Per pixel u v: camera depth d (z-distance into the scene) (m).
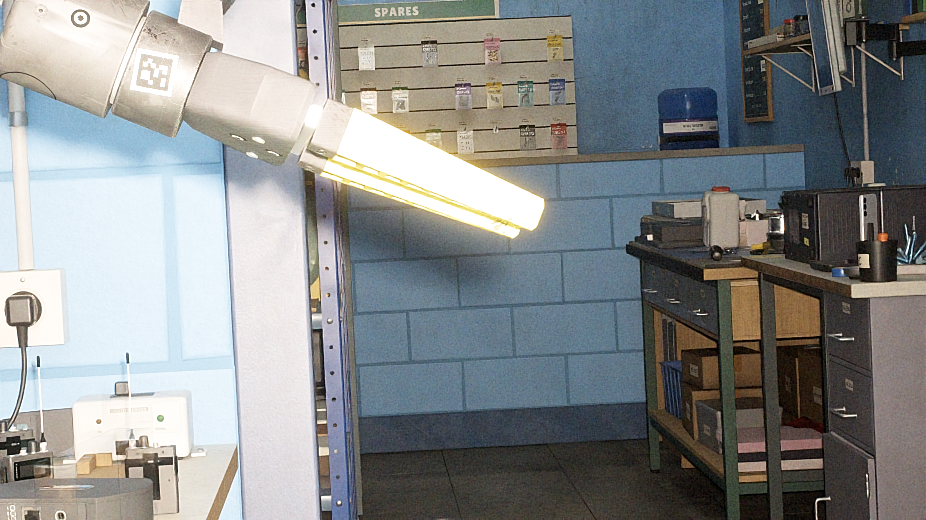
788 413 6.971
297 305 2.153
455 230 8.027
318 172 0.982
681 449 6.524
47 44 0.904
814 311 5.733
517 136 9.633
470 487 7.121
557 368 8.075
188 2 0.927
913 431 4.420
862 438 4.530
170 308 2.140
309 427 2.160
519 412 8.068
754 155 8.071
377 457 7.932
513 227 0.978
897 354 4.410
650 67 9.667
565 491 6.946
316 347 5.496
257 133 0.899
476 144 9.625
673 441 6.687
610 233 8.059
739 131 9.413
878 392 4.412
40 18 0.902
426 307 8.037
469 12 9.590
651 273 6.998
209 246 2.137
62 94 0.919
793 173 8.082
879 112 6.895
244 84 0.894
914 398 4.416
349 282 6.648
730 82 9.576
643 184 8.056
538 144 9.639
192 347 2.141
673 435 6.681
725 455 5.700
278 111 0.889
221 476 1.921
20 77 0.917
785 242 5.391
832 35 5.512
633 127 9.677
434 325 8.042
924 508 4.429
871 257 4.403
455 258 8.035
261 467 2.160
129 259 2.133
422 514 6.636
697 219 7.292
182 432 2.034
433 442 8.057
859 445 4.561
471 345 8.053
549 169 8.035
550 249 8.050
